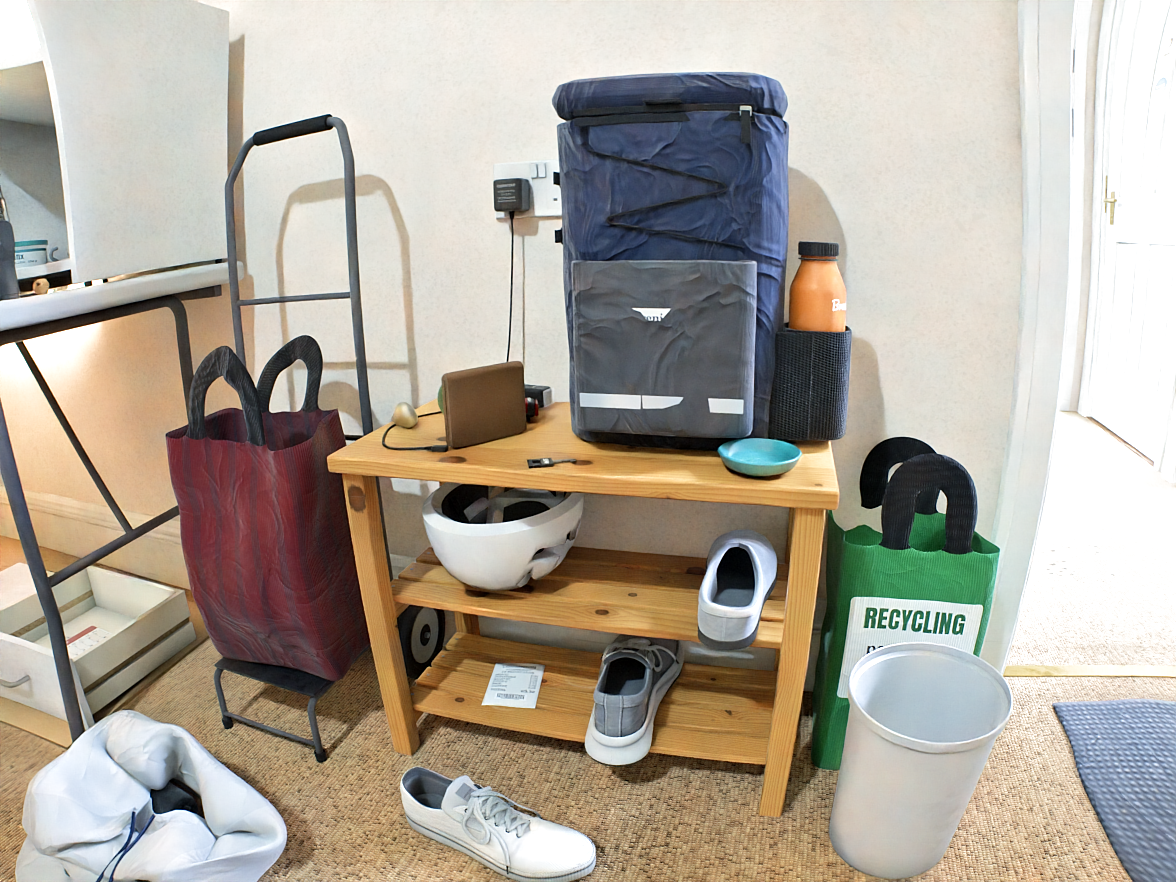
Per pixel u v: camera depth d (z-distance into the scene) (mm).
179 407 1321
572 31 917
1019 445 912
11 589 1309
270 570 882
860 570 860
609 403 781
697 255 749
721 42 873
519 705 992
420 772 852
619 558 1034
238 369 822
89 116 765
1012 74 775
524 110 973
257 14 1019
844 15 815
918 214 879
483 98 981
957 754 632
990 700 724
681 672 1066
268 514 863
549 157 987
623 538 1141
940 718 803
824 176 899
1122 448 2288
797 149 897
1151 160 2043
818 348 773
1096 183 2454
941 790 651
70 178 755
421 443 876
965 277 886
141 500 1446
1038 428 904
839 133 874
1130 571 1382
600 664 1094
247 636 960
